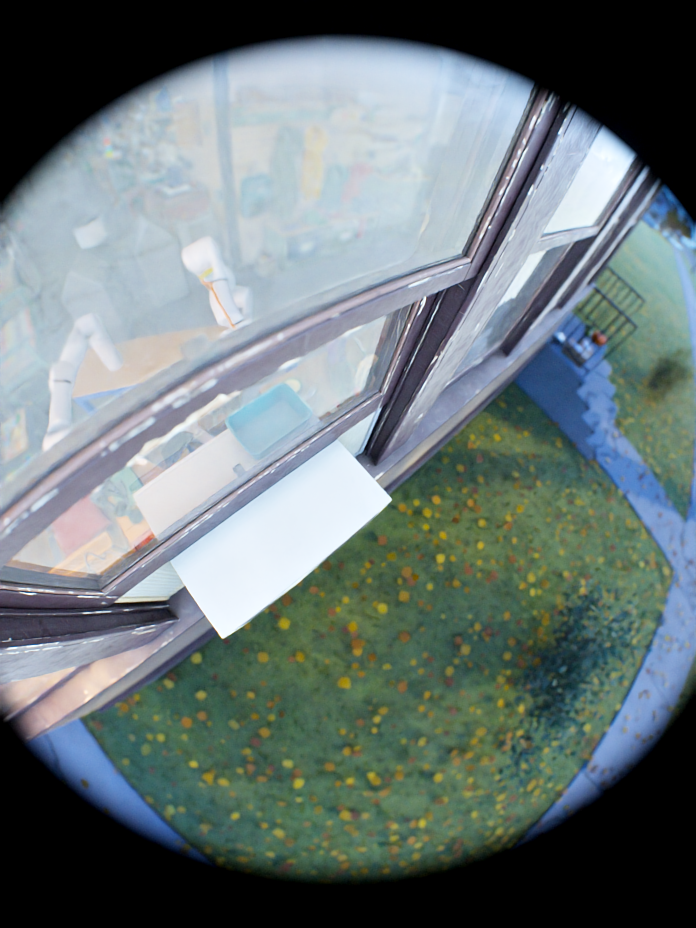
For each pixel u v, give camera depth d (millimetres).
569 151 212
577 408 3103
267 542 616
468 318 480
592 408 3217
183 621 779
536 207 293
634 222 1308
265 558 602
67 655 357
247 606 558
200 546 592
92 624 427
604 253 1276
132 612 594
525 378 3501
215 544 599
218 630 530
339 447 725
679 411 4321
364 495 684
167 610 780
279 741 1829
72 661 393
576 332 3241
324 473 694
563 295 1639
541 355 3135
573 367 2899
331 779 1739
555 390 3236
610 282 6232
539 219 330
